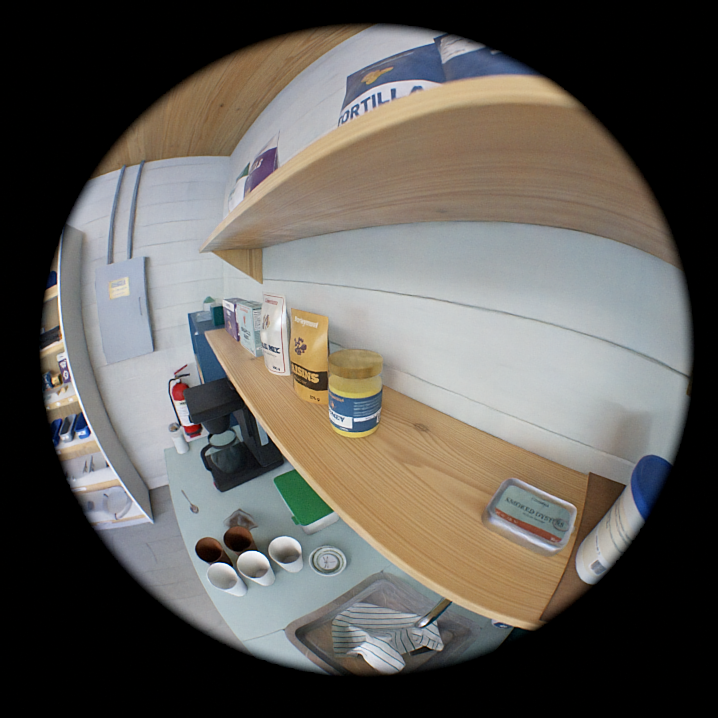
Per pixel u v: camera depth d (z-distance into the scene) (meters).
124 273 0.860
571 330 0.225
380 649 0.210
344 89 0.354
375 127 0.089
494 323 0.298
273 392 0.428
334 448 0.301
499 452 0.286
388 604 0.417
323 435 0.325
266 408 0.376
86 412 0.619
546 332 0.247
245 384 0.448
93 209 0.528
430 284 0.359
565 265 0.210
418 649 0.224
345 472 0.261
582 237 0.182
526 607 0.076
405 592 0.379
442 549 0.164
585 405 0.216
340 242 0.489
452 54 0.063
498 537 0.165
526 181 0.117
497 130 0.069
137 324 1.009
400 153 0.117
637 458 0.143
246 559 0.376
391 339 0.443
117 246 0.812
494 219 0.248
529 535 0.141
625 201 0.064
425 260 0.355
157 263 1.076
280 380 0.475
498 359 0.303
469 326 0.327
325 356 0.373
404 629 0.302
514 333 0.279
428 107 0.067
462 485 0.239
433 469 0.267
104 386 0.926
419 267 0.366
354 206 0.263
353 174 0.157
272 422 0.343
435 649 0.215
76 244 0.479
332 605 0.338
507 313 0.291
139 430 1.167
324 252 0.537
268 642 0.183
